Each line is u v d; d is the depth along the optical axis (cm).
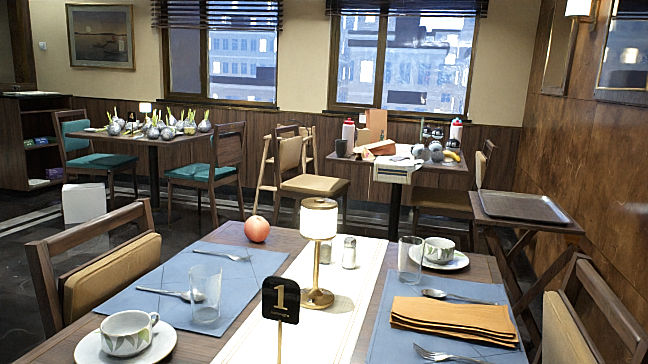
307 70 422.5
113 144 494.9
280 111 436.5
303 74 424.3
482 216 184.7
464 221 414.2
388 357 84.4
